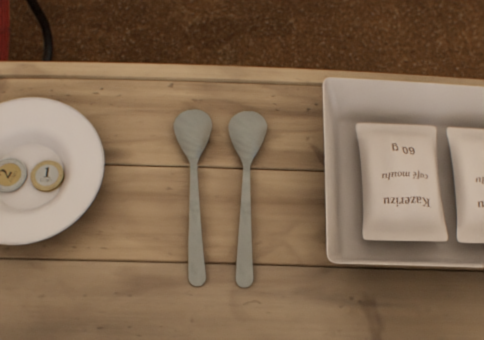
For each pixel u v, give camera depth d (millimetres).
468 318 417
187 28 1373
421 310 417
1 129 421
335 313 413
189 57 1350
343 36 1391
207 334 404
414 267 427
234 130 444
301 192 438
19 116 424
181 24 1376
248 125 447
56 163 425
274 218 431
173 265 416
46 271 410
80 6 1376
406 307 417
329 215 402
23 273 408
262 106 456
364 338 409
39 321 399
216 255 420
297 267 421
